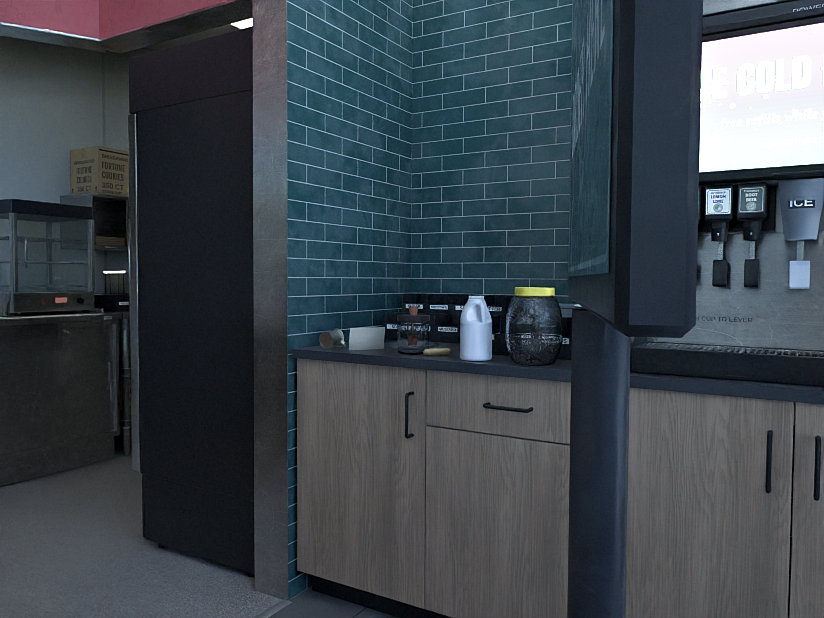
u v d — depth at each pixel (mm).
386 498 2047
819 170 1487
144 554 2609
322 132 2335
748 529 1528
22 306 3494
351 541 2122
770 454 1466
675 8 146
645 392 1637
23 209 3486
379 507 2062
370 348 2199
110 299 4000
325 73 2341
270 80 2204
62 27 2761
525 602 1819
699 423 1575
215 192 2403
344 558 2139
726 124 1594
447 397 1925
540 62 2553
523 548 1817
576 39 350
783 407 1483
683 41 146
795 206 1562
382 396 2043
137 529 2867
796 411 1470
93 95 4400
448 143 2769
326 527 2174
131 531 2844
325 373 2156
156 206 2573
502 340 2046
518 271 2626
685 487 1596
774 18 1538
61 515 3029
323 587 2292
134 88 2619
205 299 2448
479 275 2715
